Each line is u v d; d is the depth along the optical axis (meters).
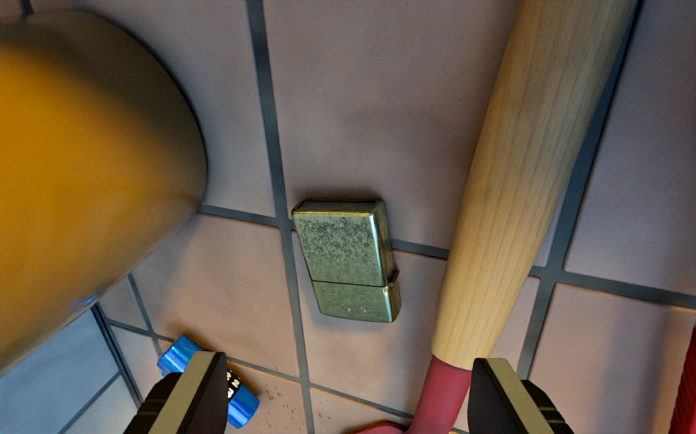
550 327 0.183
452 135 0.156
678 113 0.128
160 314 0.288
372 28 0.147
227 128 0.190
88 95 0.151
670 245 0.148
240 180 0.203
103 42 0.167
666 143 0.133
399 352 0.224
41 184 0.132
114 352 0.338
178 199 0.188
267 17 0.158
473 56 0.140
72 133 0.142
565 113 0.117
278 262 0.222
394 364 0.230
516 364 0.200
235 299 0.251
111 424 0.346
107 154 0.151
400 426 0.255
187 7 0.167
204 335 0.282
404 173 0.170
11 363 0.142
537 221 0.133
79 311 0.162
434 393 0.184
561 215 0.158
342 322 0.228
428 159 0.164
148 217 0.172
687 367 0.155
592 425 0.202
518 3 0.128
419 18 0.140
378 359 0.233
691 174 0.135
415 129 0.159
